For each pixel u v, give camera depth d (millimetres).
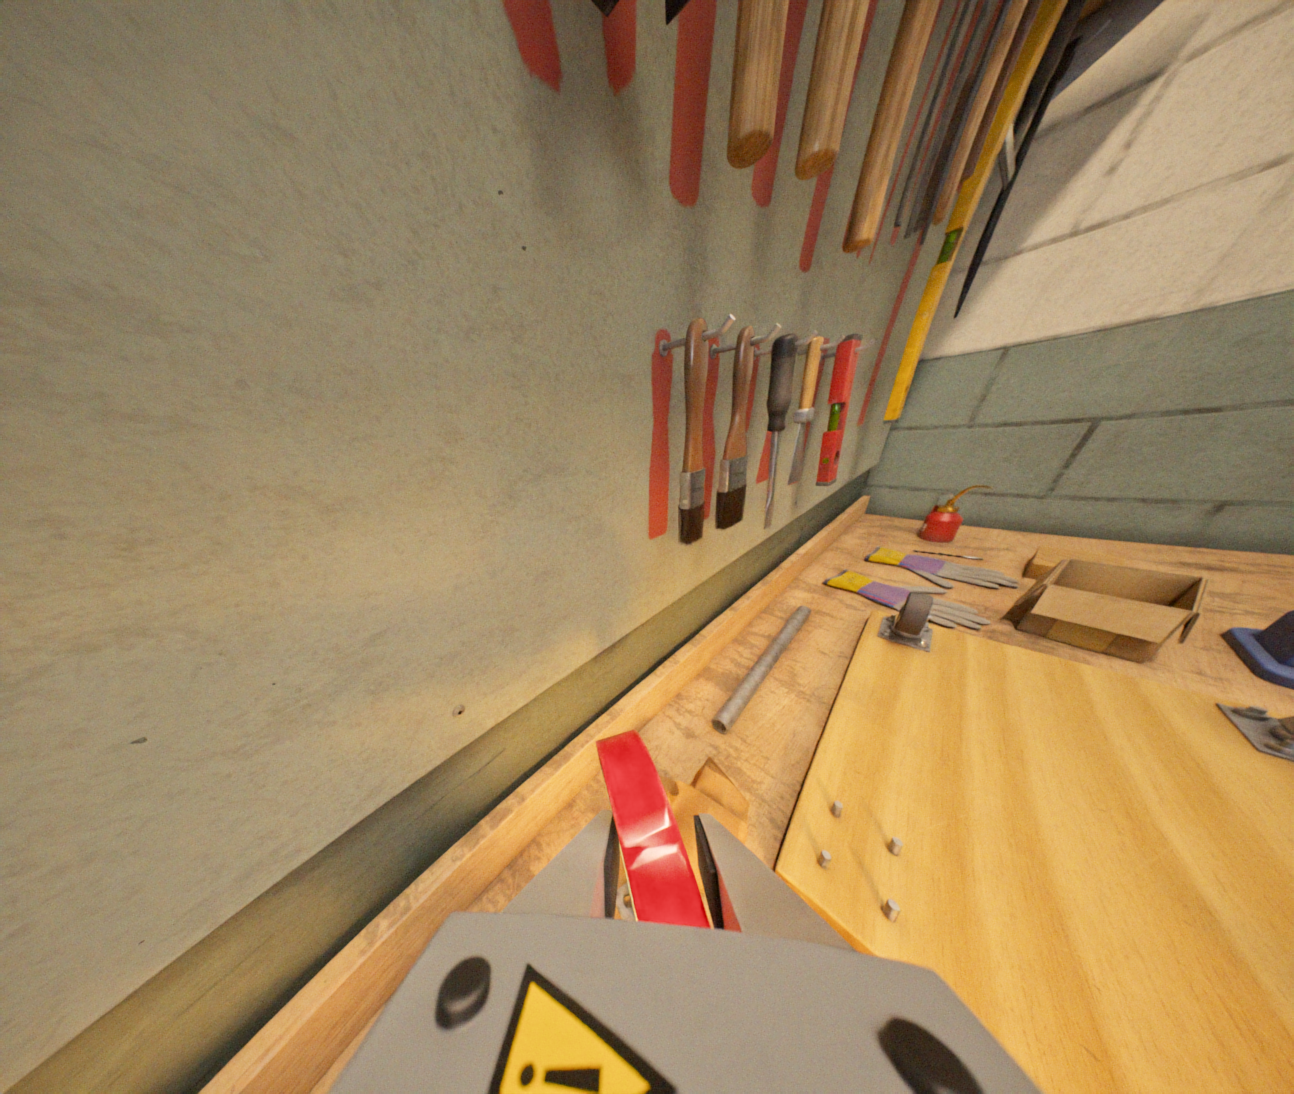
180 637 163
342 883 292
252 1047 265
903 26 373
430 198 181
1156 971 321
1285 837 407
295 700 199
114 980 191
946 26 521
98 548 144
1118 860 376
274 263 153
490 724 305
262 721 192
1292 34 825
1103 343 967
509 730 374
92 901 176
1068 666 588
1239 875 377
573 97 217
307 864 268
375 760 241
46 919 170
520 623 297
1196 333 910
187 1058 260
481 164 193
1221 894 364
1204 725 505
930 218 560
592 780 462
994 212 894
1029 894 348
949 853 369
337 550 191
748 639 708
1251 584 826
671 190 282
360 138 162
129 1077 243
